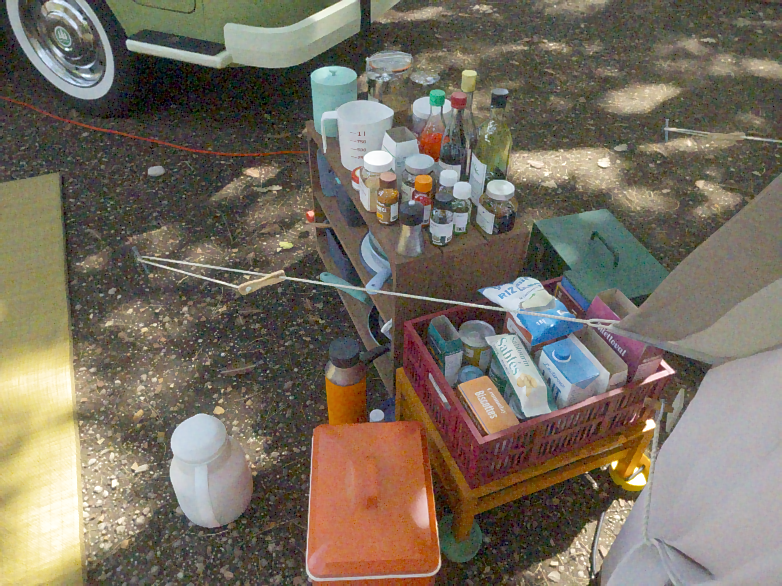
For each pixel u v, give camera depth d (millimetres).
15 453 1339
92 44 2279
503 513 1258
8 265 1802
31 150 2303
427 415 1213
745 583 425
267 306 1701
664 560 651
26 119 2483
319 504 1003
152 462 1340
